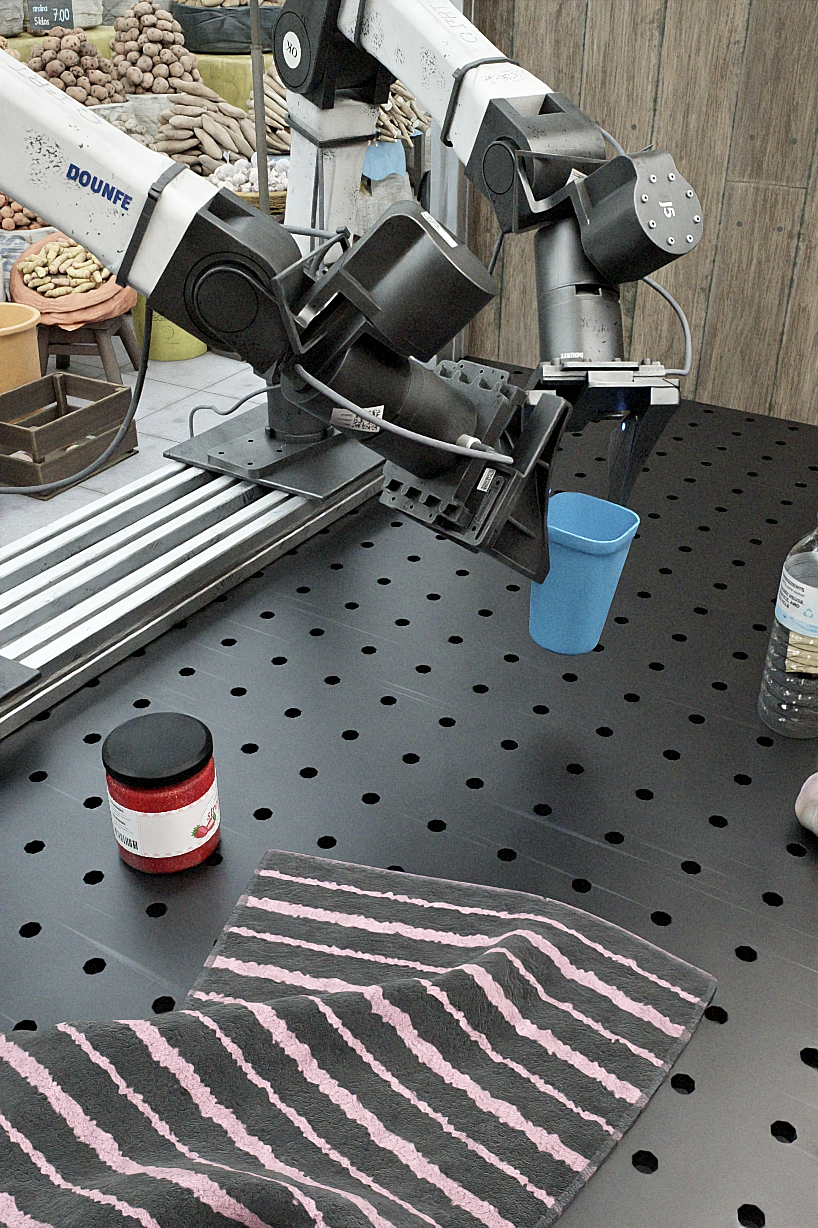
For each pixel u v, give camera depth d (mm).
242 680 896
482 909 685
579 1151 551
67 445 3270
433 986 604
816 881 713
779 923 683
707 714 862
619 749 825
